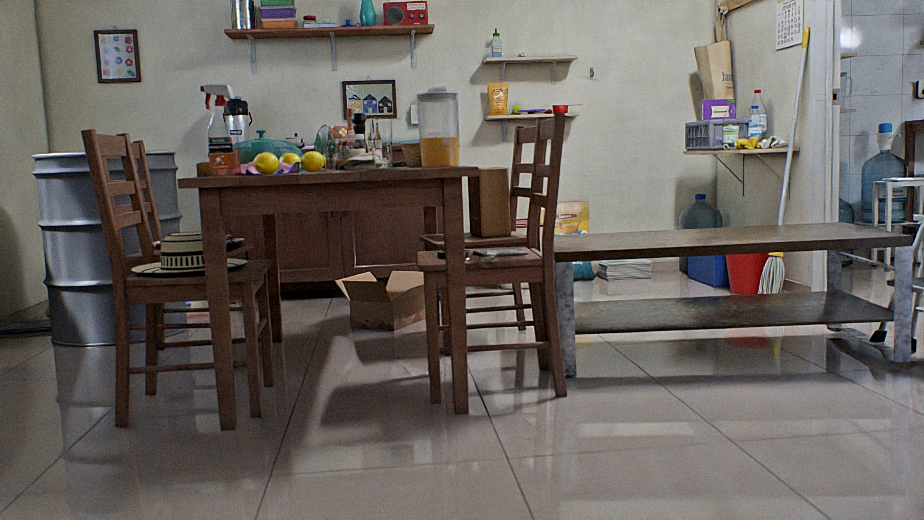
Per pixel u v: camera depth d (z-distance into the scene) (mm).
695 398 2686
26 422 2718
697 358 3197
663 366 3099
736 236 3136
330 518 1891
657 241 3103
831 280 3506
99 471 2246
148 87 5088
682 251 2915
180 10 5054
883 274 5027
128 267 3308
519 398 2764
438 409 2679
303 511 1935
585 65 5330
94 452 2400
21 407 2896
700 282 5003
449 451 2291
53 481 2187
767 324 2940
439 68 5243
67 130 5071
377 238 4893
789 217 4534
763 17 4715
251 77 5140
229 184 2415
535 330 3099
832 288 3510
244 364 2652
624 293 4722
